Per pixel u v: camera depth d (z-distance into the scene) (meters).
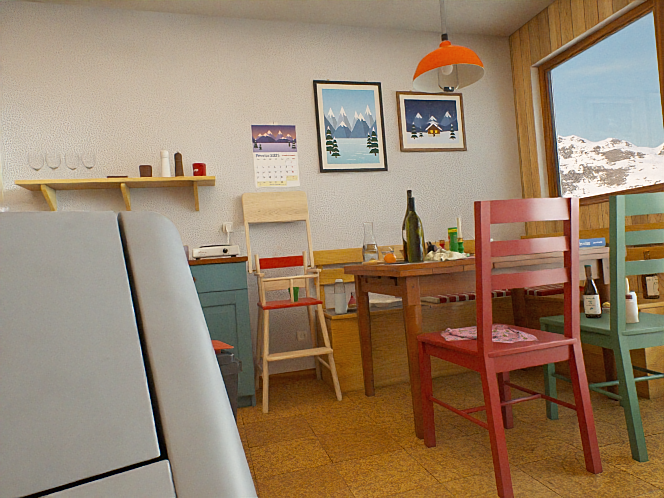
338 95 3.133
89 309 0.257
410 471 1.635
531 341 1.568
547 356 1.543
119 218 0.330
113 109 2.748
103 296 0.266
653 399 2.172
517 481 1.513
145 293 0.278
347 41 3.182
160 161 2.806
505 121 3.506
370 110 3.193
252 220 2.855
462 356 1.580
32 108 2.632
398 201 3.230
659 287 2.501
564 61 3.148
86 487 0.196
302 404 2.483
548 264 2.130
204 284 2.451
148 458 0.213
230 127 2.933
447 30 3.372
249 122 2.968
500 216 1.446
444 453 1.758
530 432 1.894
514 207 1.458
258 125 2.980
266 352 2.447
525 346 1.505
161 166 2.636
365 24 3.190
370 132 3.185
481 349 1.463
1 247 0.266
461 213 3.363
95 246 0.290
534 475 1.544
